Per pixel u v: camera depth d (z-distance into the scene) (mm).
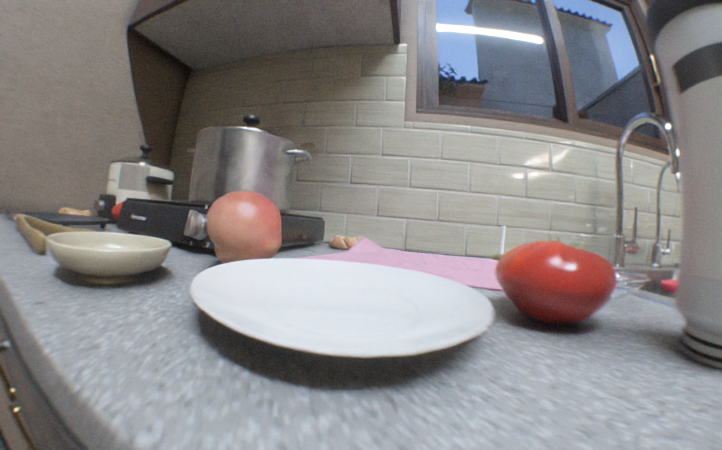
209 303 100
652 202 487
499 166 593
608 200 524
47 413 54
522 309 152
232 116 744
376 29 604
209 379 72
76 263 104
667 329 97
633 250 437
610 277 118
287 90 710
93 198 519
